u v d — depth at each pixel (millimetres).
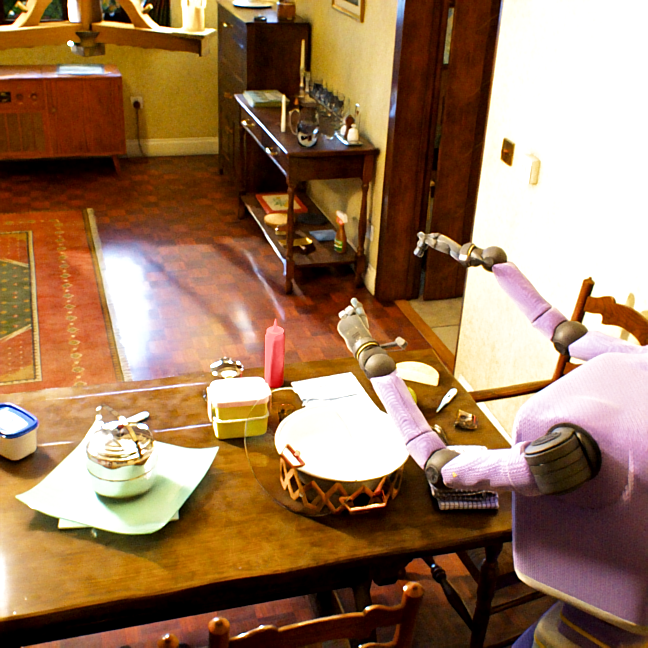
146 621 2218
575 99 2824
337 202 5339
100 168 6556
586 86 2758
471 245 2379
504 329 3436
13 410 2194
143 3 6291
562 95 2897
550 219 3033
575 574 1800
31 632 2127
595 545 1743
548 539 1823
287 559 1889
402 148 4415
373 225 4790
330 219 5485
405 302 4787
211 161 6851
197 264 5101
